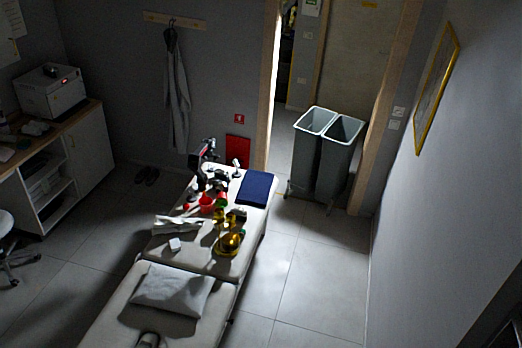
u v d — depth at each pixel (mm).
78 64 3724
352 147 3631
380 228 3290
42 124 3123
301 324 2943
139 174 4160
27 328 2751
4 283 3019
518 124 1163
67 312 2870
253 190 3135
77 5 3358
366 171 3588
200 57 3351
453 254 1458
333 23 4818
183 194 3072
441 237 1641
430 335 1509
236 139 3735
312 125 3986
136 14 3268
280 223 3773
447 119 1961
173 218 2713
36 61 3364
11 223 2886
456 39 2118
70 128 3290
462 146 1634
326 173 3660
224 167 3383
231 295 2386
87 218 3624
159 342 2116
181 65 3337
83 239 3424
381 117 3235
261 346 2782
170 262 2550
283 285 3208
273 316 2977
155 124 3918
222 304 2324
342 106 5443
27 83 3095
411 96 3080
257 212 2969
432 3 2661
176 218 2736
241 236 2759
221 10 3063
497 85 1398
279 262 3394
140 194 3941
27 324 2774
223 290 2398
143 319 2202
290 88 5399
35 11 3239
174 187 4067
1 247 3014
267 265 3358
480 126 1476
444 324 1391
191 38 3269
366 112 5404
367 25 4730
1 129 3034
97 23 3412
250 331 2866
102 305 2937
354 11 4675
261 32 3085
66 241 3391
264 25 3032
